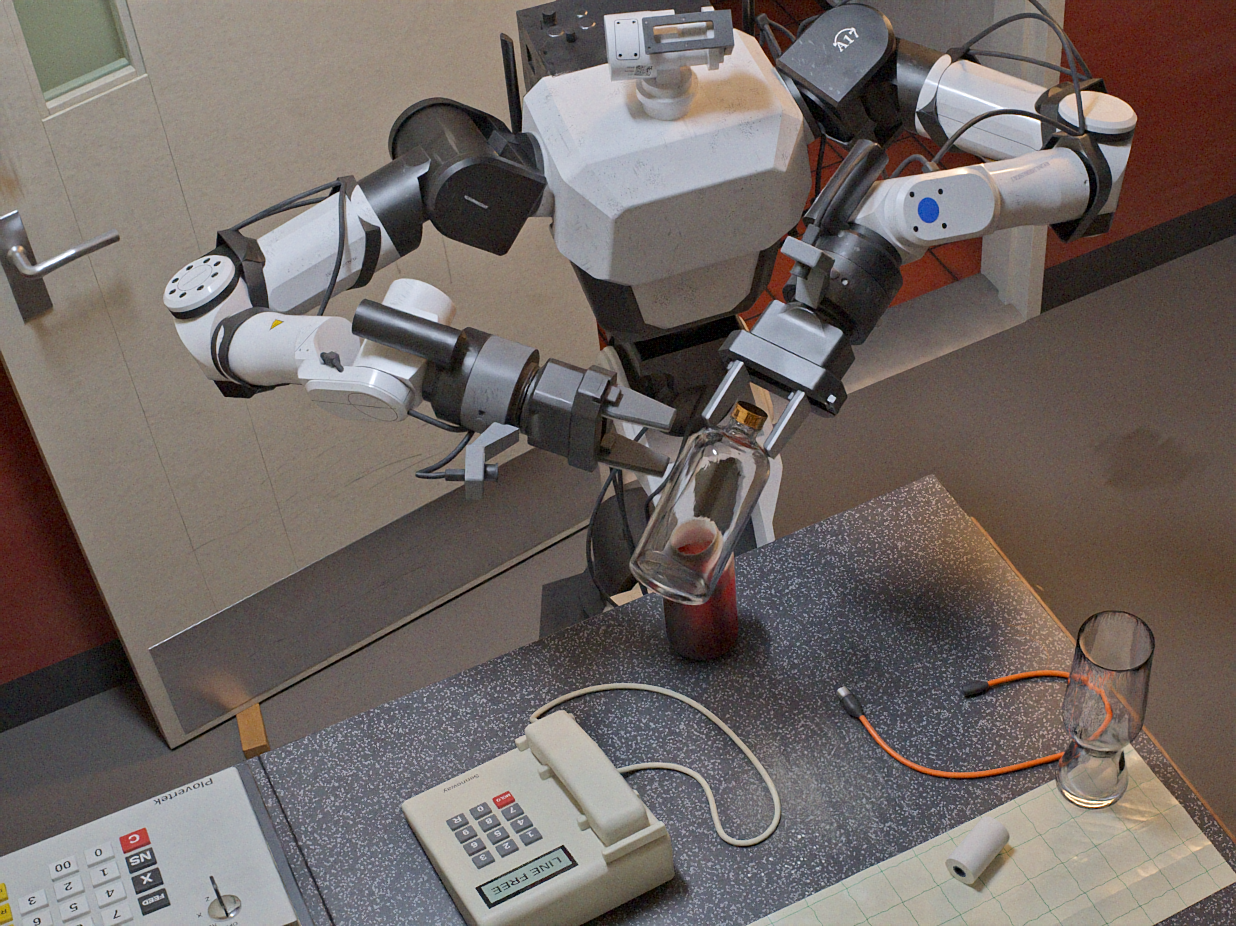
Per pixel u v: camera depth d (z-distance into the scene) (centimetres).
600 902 176.5
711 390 227.5
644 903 179.3
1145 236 360.7
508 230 198.6
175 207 246.5
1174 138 346.0
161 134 238.6
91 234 241.5
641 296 208.1
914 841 181.4
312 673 317.4
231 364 187.3
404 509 305.2
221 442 275.1
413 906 180.9
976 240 377.3
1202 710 298.2
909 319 362.7
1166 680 302.7
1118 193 189.8
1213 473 331.4
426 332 171.9
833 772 187.5
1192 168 353.9
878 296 175.1
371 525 303.1
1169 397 344.6
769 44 209.6
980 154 199.6
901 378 353.0
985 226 178.0
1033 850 179.4
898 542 206.6
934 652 196.4
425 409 294.6
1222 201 364.3
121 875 167.7
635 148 195.0
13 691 308.6
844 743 189.7
